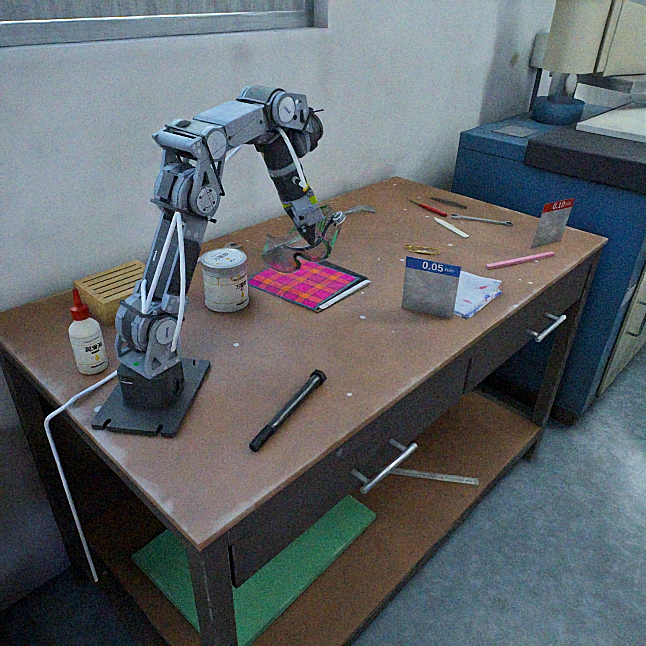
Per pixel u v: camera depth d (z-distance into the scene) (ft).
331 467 2.793
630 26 6.116
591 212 5.465
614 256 5.471
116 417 2.724
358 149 5.598
